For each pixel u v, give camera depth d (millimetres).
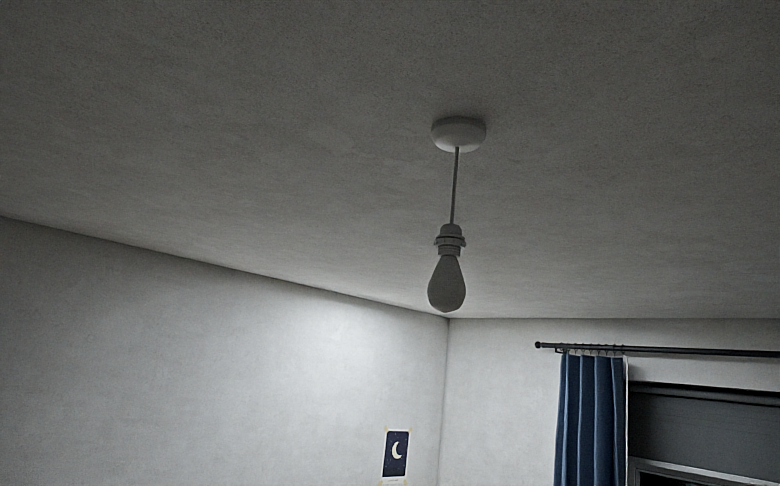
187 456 2247
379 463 2968
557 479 2650
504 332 3182
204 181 1271
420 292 2581
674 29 583
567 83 707
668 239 1329
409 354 3218
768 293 1797
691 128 787
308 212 1435
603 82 696
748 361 2271
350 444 2843
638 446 2621
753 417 2320
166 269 2267
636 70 663
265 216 1521
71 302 2010
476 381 3243
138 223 1776
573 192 1087
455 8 588
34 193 1541
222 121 935
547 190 1092
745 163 878
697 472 2411
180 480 2218
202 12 642
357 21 628
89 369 2028
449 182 1107
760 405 2313
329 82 769
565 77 694
